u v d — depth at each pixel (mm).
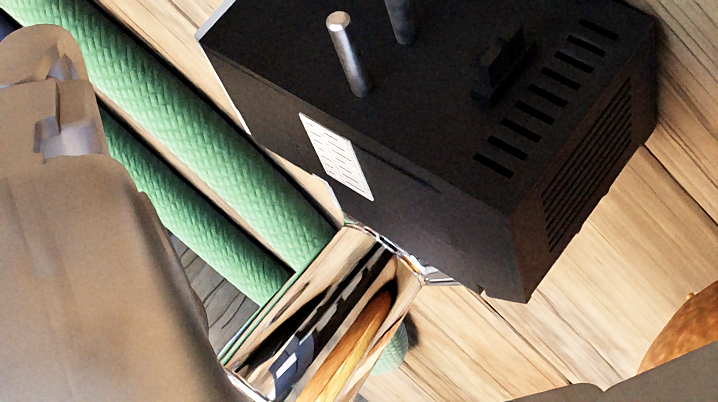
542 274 211
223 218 535
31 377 120
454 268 224
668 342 215
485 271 212
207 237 528
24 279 132
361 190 221
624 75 195
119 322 127
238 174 406
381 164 201
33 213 144
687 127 218
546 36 198
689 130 218
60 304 128
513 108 192
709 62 197
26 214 144
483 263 209
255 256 532
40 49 214
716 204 234
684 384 142
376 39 205
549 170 187
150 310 129
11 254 136
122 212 144
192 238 529
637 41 193
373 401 680
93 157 157
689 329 212
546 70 196
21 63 208
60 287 130
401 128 195
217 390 125
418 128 194
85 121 184
